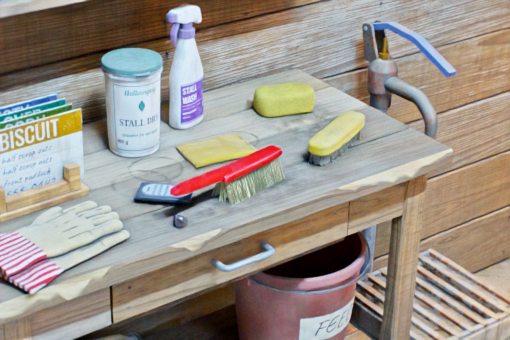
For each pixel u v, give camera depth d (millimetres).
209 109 2415
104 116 2370
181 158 2207
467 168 3201
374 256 3104
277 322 2404
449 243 3293
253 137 2299
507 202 3387
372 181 2165
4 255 1815
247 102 2453
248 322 2458
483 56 3047
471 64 3030
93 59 2297
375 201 2261
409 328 2496
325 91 2517
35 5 1948
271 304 2382
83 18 2245
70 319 1901
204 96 2476
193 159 2186
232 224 1985
